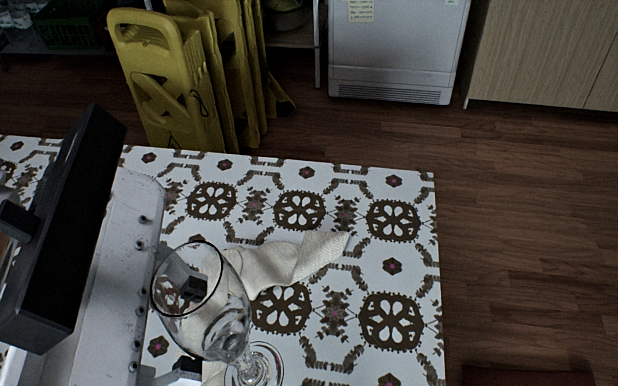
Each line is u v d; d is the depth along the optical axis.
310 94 2.283
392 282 0.721
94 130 0.228
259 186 0.877
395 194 0.847
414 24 1.859
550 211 1.706
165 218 0.833
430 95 2.090
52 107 2.332
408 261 0.746
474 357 1.344
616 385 1.257
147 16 1.214
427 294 0.703
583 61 1.845
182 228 0.815
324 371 0.630
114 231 0.285
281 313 0.693
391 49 1.960
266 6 2.161
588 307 1.429
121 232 0.288
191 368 0.276
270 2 2.143
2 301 0.172
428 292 0.705
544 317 1.416
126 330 0.253
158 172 0.917
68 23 2.370
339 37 1.964
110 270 0.268
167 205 0.855
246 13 1.667
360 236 0.785
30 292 0.162
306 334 0.668
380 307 0.692
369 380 0.618
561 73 1.904
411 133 2.047
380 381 0.616
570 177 1.820
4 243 0.214
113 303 0.257
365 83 2.108
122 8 1.248
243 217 0.826
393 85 2.088
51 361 0.219
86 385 0.222
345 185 0.868
